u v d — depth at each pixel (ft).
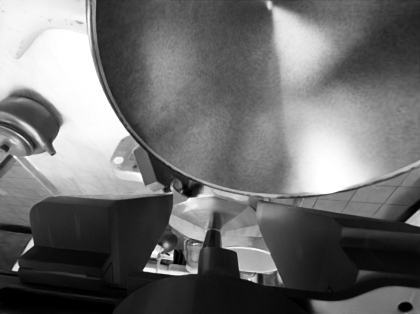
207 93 0.360
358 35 0.285
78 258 0.257
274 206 0.387
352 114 0.309
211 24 0.319
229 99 0.373
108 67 0.254
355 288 0.198
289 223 0.335
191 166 0.363
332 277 0.237
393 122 0.276
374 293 0.189
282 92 0.367
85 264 0.249
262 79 0.377
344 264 0.218
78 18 0.646
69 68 0.904
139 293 0.175
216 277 0.166
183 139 0.355
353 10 0.277
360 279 0.199
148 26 0.255
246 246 0.776
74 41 0.817
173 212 0.681
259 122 0.373
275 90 0.371
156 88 0.311
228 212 0.613
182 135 0.353
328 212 0.299
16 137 0.998
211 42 0.337
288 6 0.355
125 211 0.295
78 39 0.808
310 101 0.345
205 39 0.327
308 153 0.345
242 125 0.375
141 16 0.241
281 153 0.361
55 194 1.716
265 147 0.369
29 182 7.901
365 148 0.301
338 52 0.312
